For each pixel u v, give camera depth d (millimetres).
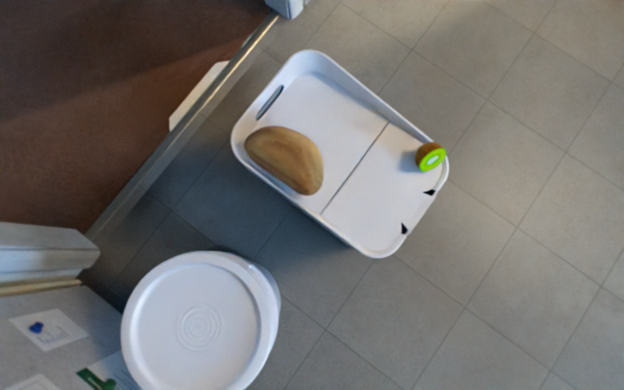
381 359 1104
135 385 837
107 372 813
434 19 1282
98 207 1176
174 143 1210
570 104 1234
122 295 1132
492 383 1094
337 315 1124
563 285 1140
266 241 1159
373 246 665
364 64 1255
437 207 1178
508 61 1258
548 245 1159
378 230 670
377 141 696
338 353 1107
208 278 785
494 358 1105
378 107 694
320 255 1153
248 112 648
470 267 1148
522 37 1272
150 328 768
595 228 1168
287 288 1137
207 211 1174
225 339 769
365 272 1145
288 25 1278
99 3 1290
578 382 1095
